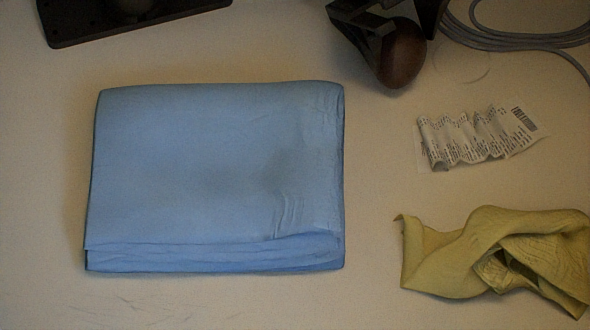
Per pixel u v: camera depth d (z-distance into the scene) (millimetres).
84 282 1570
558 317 1553
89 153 1653
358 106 1688
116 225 1564
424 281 1555
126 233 1559
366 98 1694
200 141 1617
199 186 1586
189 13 1748
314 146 1585
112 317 1549
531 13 1759
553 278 1537
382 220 1612
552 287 1547
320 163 1573
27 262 1582
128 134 1617
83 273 1575
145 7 1723
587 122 1680
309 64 1718
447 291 1543
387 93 1698
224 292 1565
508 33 1737
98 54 1723
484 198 1627
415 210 1619
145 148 1611
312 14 1755
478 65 1719
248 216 1562
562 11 1761
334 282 1573
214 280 1573
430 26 1669
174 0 1751
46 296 1561
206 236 1557
